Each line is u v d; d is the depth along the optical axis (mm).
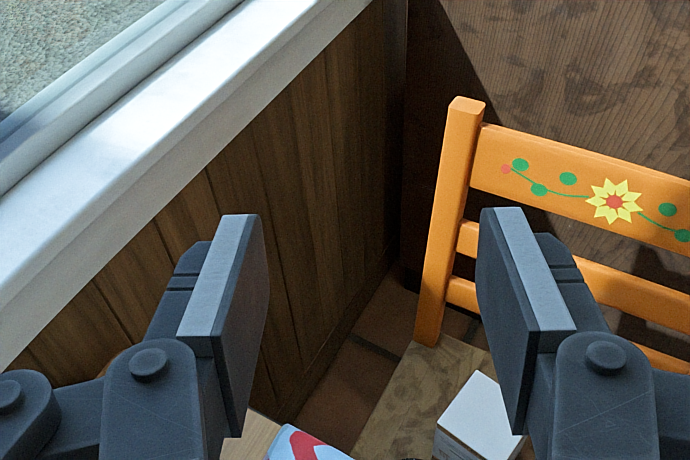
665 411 73
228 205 796
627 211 639
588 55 858
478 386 737
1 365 532
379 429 842
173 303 98
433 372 895
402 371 899
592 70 870
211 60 664
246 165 801
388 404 866
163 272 722
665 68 805
